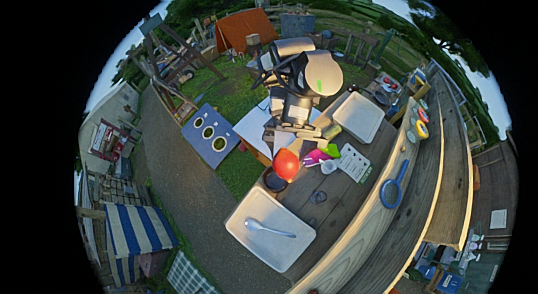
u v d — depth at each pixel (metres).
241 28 1.403
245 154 1.448
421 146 0.346
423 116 0.306
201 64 1.810
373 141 0.675
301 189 0.614
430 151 0.277
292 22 1.476
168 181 1.363
